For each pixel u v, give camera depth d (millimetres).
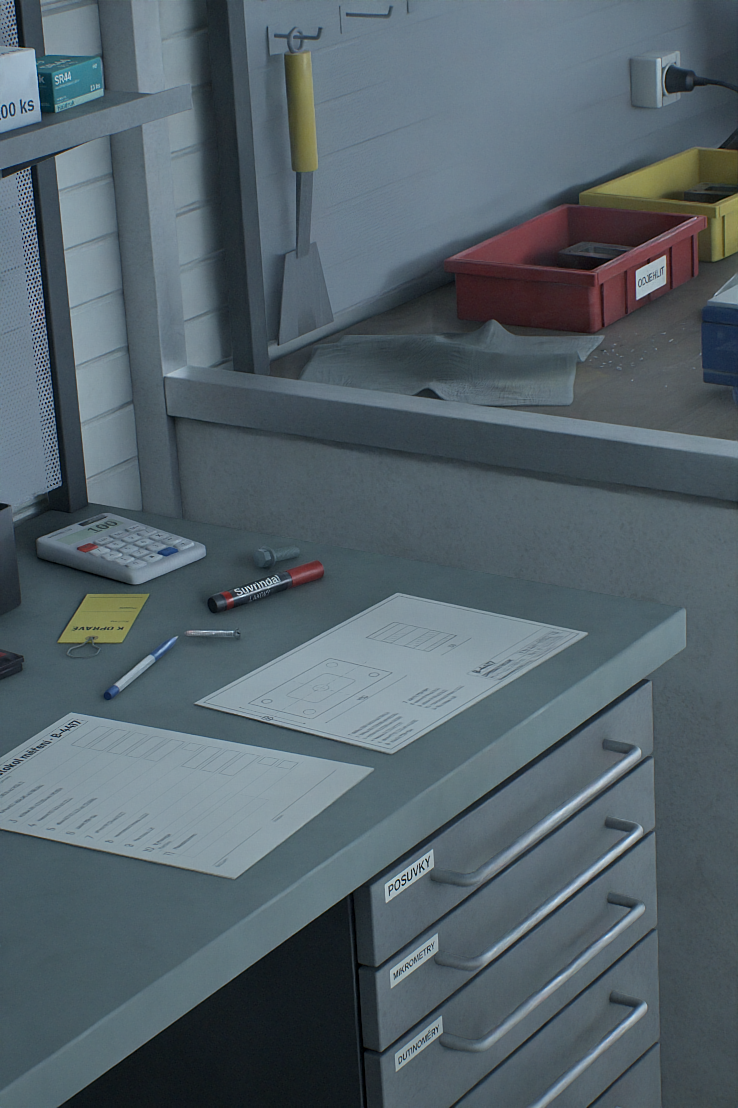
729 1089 2861
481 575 2628
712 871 2785
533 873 2354
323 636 2502
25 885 2069
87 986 1918
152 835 2135
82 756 2282
